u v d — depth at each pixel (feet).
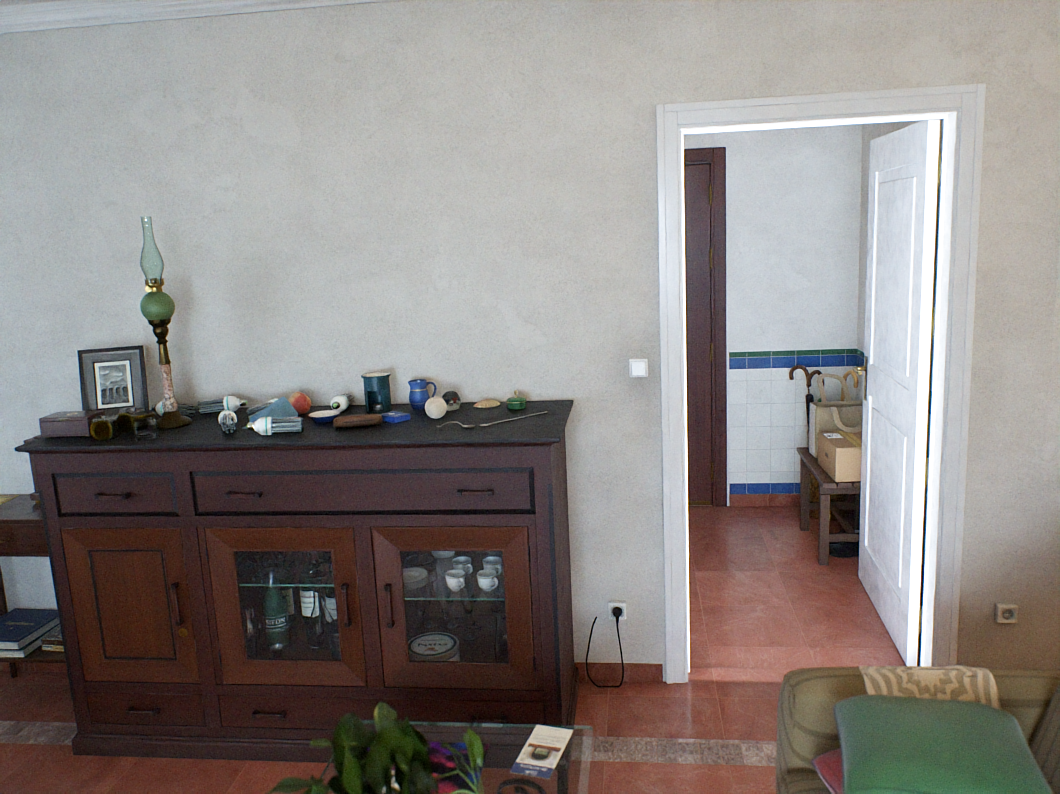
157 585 9.596
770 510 17.204
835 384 16.859
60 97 10.477
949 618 10.381
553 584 8.973
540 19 9.648
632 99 9.696
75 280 10.914
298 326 10.681
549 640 9.106
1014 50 9.143
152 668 9.783
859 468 13.856
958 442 9.966
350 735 5.465
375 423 9.433
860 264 16.266
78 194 10.689
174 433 9.589
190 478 9.243
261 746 9.720
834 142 16.010
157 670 9.777
